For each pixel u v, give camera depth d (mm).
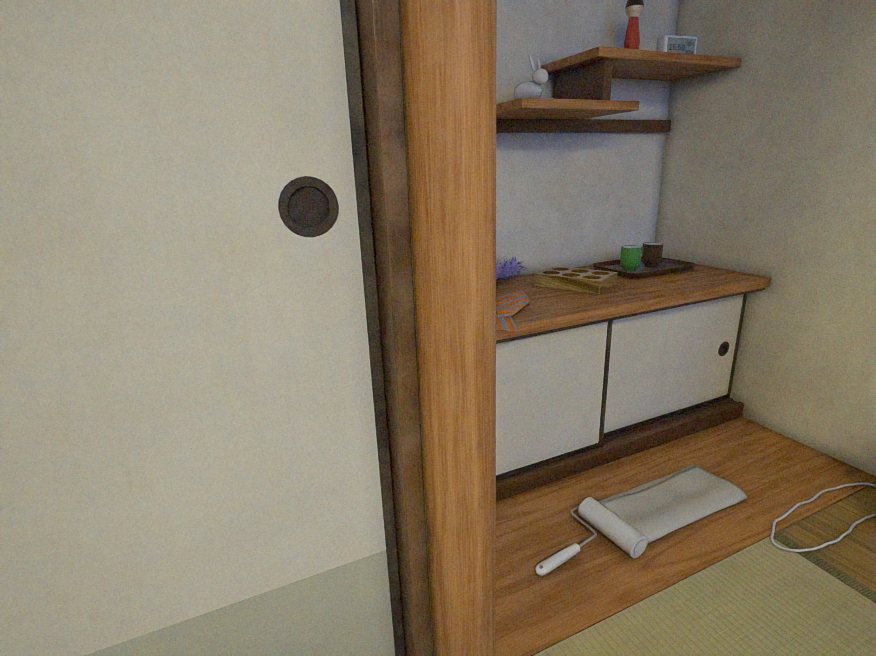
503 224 1593
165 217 506
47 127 447
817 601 967
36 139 446
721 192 1613
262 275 561
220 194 521
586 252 1768
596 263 1727
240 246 543
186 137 495
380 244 585
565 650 890
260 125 519
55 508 537
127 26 452
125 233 495
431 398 604
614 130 1651
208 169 510
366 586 748
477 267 547
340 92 543
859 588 991
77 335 501
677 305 1384
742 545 1115
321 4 512
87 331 504
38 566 545
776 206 1461
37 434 510
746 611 952
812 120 1338
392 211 552
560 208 1669
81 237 481
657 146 1773
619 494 1292
